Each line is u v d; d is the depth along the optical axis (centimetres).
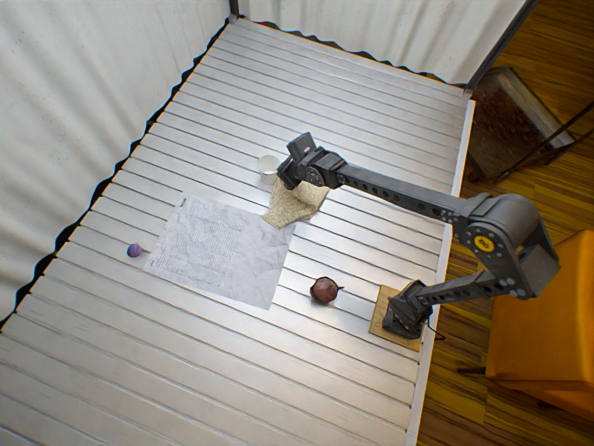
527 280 42.4
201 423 80.1
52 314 87.3
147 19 98.7
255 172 111.5
